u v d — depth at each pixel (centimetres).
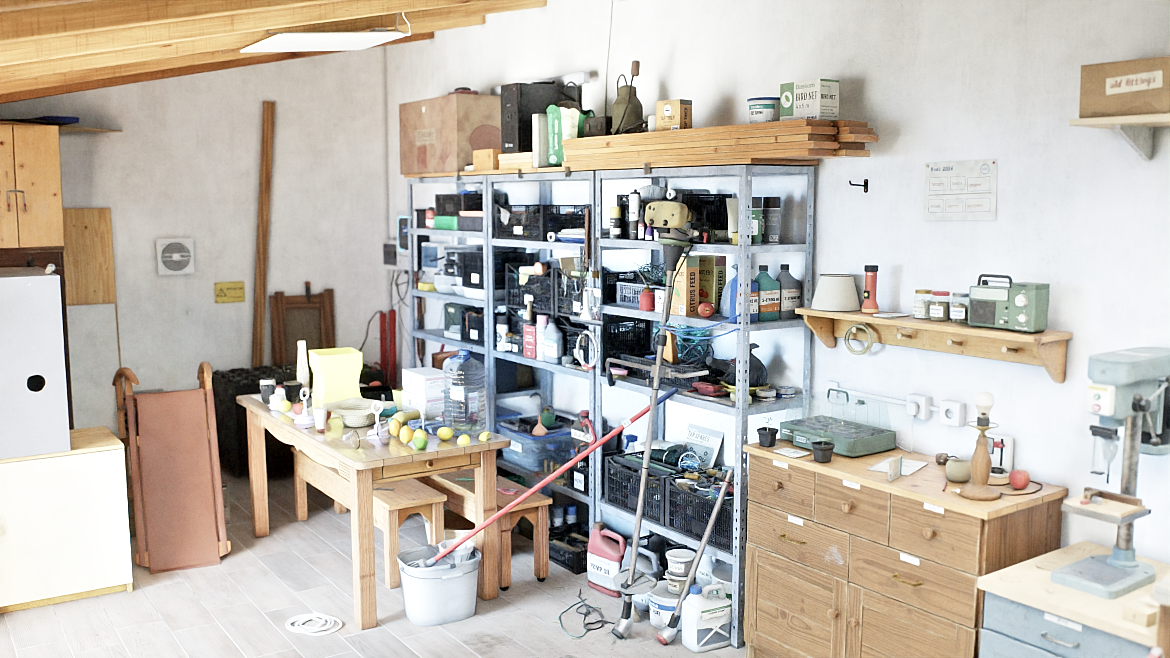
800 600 384.9
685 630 424.3
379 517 493.6
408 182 650.3
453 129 595.0
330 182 747.7
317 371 520.6
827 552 371.3
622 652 420.8
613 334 548.4
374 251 772.0
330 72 739.6
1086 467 334.6
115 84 586.0
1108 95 297.9
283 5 357.5
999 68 351.0
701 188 482.7
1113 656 271.1
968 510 320.4
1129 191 316.7
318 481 561.2
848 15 403.6
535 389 602.3
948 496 331.8
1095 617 273.2
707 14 470.9
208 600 474.3
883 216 396.7
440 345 718.1
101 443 474.1
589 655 418.1
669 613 440.0
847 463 374.5
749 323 409.4
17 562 451.7
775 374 450.9
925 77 376.2
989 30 353.0
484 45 640.2
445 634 438.5
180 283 695.1
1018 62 344.9
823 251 423.2
